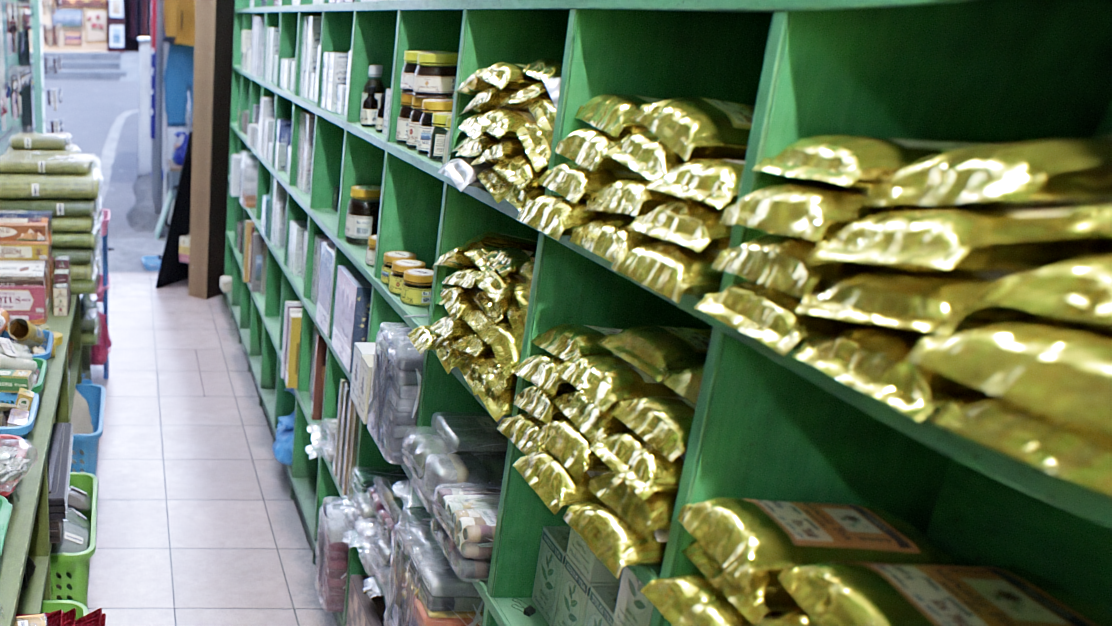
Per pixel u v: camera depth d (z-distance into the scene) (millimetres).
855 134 883
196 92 5612
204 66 5533
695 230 968
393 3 2138
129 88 14822
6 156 3347
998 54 862
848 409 977
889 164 768
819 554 885
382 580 2122
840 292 752
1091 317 583
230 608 2838
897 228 697
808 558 884
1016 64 865
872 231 720
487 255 1617
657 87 1296
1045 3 850
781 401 973
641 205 1086
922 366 689
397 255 2217
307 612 2823
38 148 3506
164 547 3160
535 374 1364
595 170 1189
